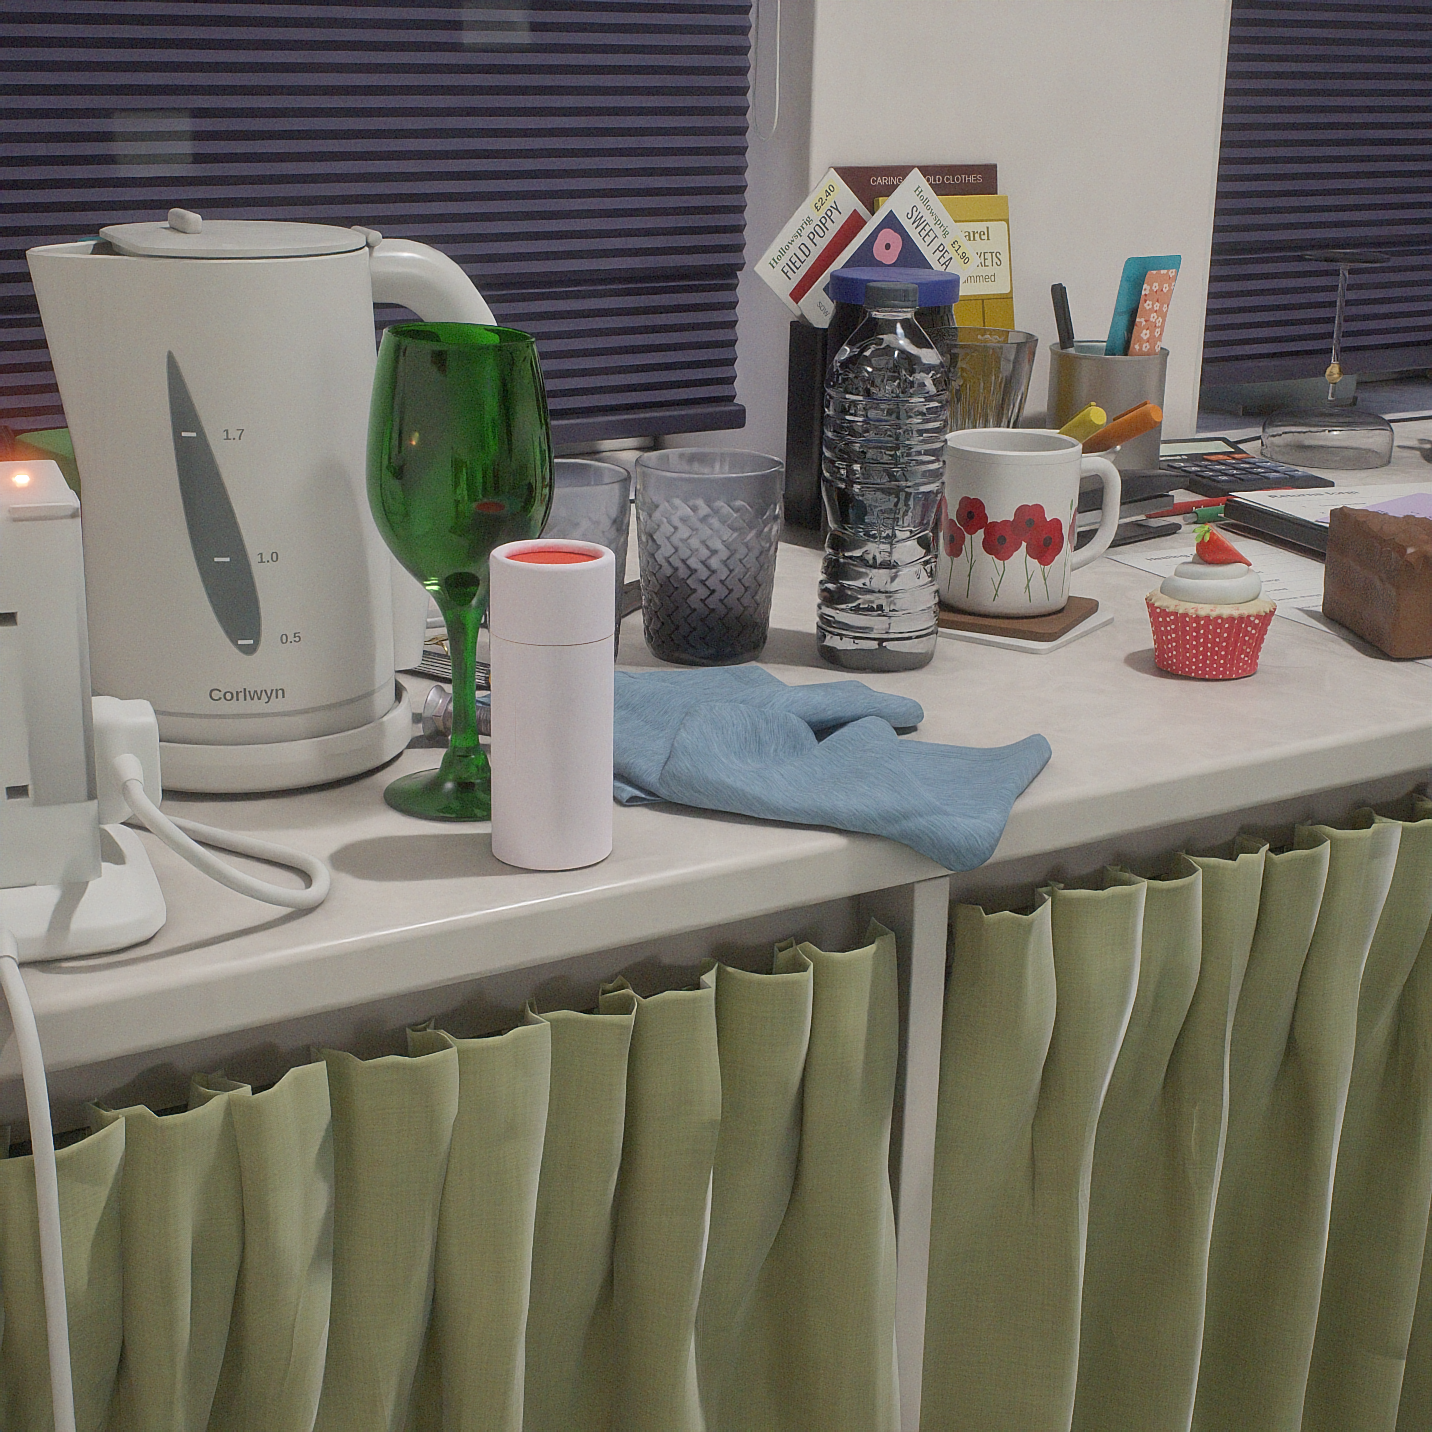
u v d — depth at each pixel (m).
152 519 0.987
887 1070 1.024
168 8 1.389
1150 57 1.763
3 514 0.809
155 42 1.390
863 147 1.643
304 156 1.459
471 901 0.905
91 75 1.376
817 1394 1.076
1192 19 1.775
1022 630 1.290
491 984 0.961
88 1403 0.874
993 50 1.682
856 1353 1.062
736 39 1.606
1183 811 1.094
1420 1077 1.245
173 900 0.899
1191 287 1.847
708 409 1.666
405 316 1.532
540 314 1.587
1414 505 1.575
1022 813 1.038
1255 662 1.242
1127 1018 1.100
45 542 0.816
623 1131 0.974
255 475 0.982
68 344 0.983
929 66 1.655
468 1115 0.905
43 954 0.835
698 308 1.656
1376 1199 1.276
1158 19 1.757
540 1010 0.978
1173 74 1.779
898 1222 1.071
